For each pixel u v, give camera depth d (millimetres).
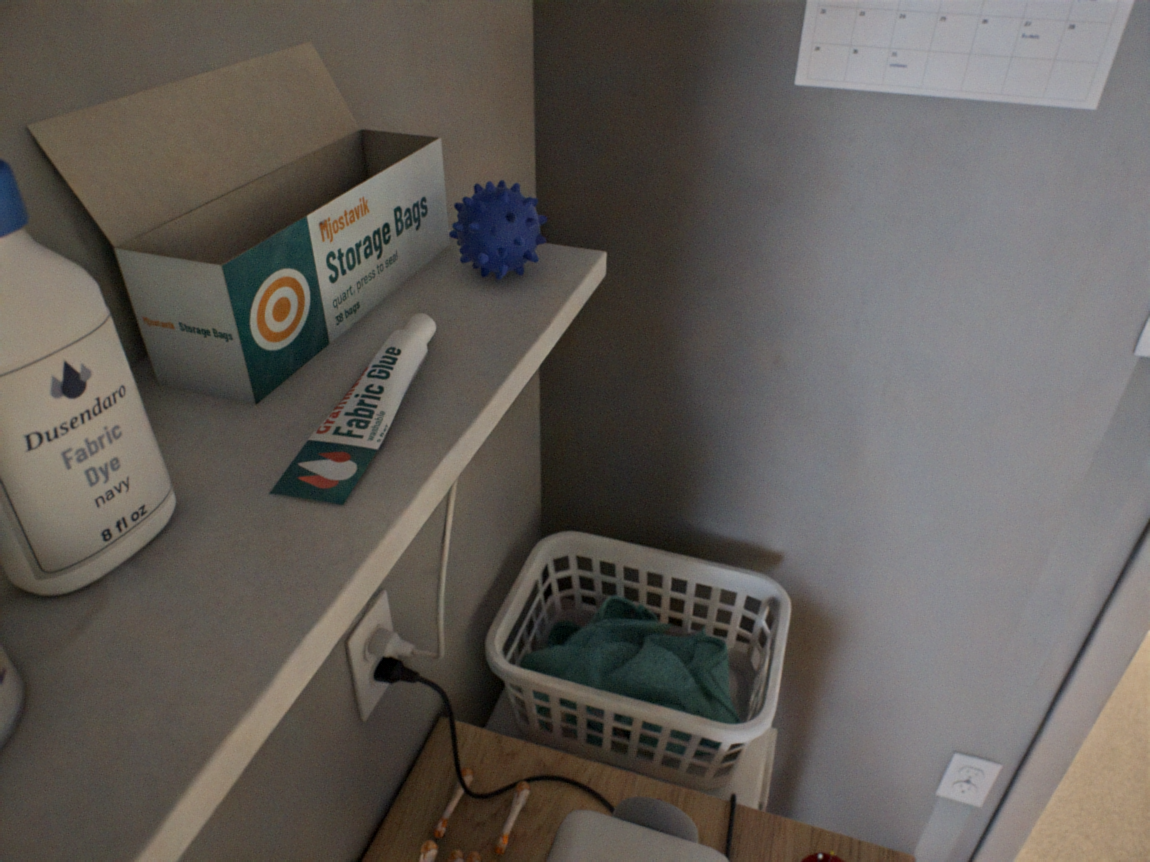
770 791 1485
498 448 1042
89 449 292
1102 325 883
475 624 1084
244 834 646
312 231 435
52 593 304
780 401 1051
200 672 281
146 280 394
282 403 419
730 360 1041
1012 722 1222
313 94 533
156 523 330
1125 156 793
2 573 317
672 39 860
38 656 284
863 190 883
